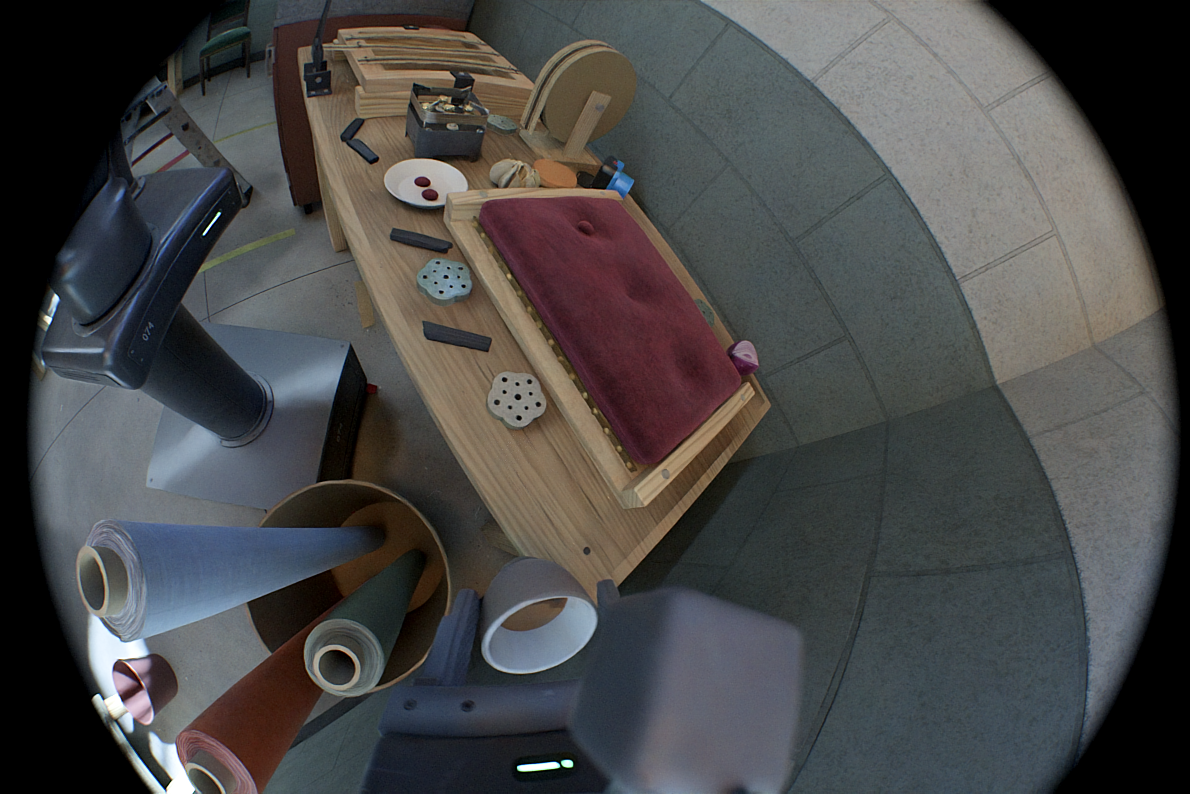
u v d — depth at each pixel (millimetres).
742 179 459
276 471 514
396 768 51
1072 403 151
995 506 188
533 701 84
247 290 731
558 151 521
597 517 353
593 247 384
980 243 242
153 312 146
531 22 473
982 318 286
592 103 417
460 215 342
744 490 624
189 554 104
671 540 620
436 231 350
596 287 363
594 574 330
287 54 288
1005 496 184
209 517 545
